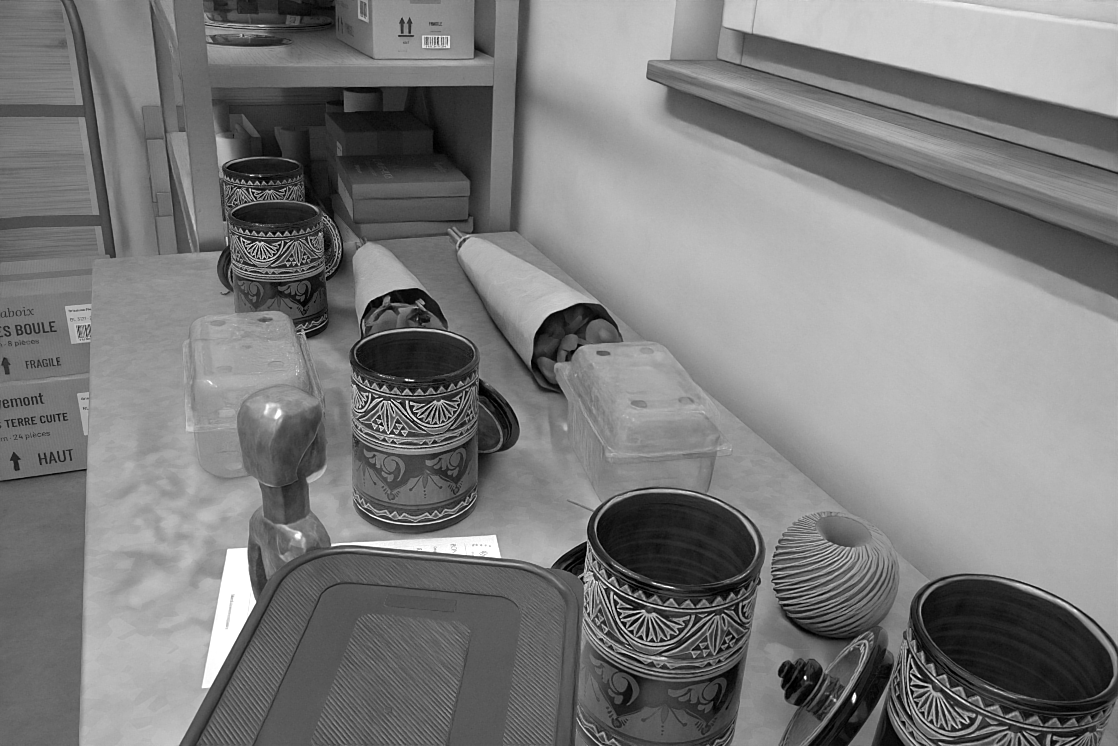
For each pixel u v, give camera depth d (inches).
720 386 42.22
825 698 22.17
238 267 42.79
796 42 37.10
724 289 41.02
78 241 105.93
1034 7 27.85
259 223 44.87
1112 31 25.20
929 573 31.63
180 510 31.46
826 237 34.45
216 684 15.50
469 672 16.26
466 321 47.19
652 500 24.06
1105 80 25.54
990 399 28.43
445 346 32.26
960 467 29.83
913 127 31.15
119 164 104.28
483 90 66.04
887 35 32.63
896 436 32.31
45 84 98.49
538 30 56.12
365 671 16.09
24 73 97.38
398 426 29.39
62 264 93.35
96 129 91.79
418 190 63.45
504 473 34.68
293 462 19.21
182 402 38.07
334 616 17.34
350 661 16.28
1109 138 26.58
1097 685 19.92
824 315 35.06
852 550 26.57
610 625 21.68
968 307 28.80
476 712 15.46
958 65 29.99
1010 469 28.05
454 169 66.90
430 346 32.43
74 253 106.28
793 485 35.09
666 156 44.21
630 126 47.08
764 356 38.87
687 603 20.67
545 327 40.16
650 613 20.90
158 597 27.54
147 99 102.68
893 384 32.15
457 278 52.56
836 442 35.28
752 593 21.76
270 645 16.51
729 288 40.65
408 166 66.92
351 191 62.14
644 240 47.12
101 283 48.90
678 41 42.73
